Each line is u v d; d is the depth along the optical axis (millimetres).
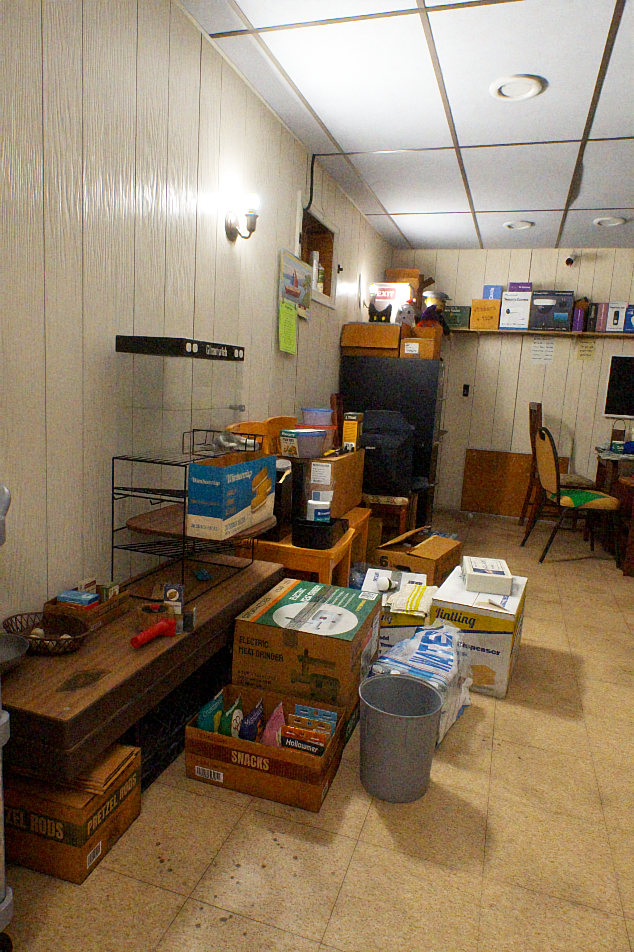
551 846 1551
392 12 2036
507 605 2311
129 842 1482
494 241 5085
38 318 1624
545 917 1339
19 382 1585
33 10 1506
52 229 1639
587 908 1370
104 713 1375
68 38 1623
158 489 2102
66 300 1716
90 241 1784
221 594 2027
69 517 1821
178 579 2148
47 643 1546
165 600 1834
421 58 2316
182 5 2066
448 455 5715
